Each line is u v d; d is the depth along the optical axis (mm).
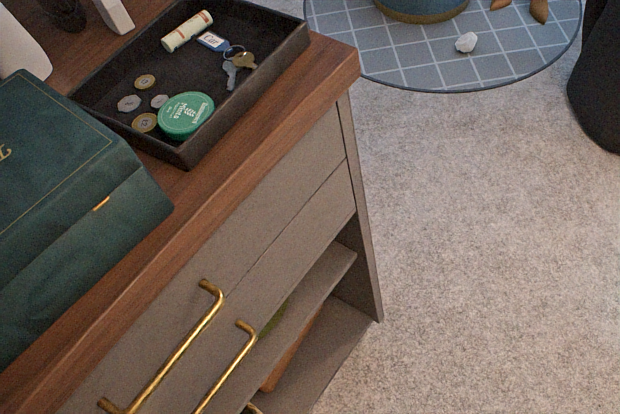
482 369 1306
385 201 1539
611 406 1260
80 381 413
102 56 541
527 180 1570
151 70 521
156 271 433
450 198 1542
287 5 1974
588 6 1519
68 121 370
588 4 1514
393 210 1524
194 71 519
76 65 536
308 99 507
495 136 1650
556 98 1727
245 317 647
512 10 1935
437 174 1583
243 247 563
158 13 572
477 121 1680
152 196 412
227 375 601
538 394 1276
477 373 1302
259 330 704
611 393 1274
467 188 1558
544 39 1857
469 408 1263
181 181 460
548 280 1417
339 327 1245
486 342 1338
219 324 598
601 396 1271
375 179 1576
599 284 1410
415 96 1734
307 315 888
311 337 1234
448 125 1673
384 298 1397
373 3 1961
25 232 333
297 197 614
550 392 1278
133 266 421
